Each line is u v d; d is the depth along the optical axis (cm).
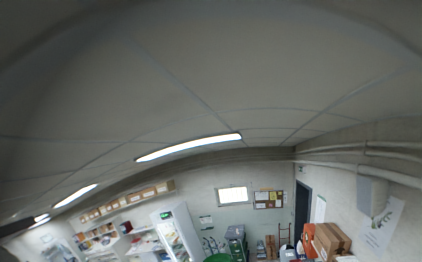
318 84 26.6
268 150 248.3
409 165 47.0
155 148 79.3
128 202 210.7
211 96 28.9
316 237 136.4
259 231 374.4
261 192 306.4
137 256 271.2
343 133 87.3
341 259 101.4
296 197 286.1
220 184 276.0
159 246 287.2
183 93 20.8
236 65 14.3
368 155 67.1
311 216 205.5
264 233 381.2
